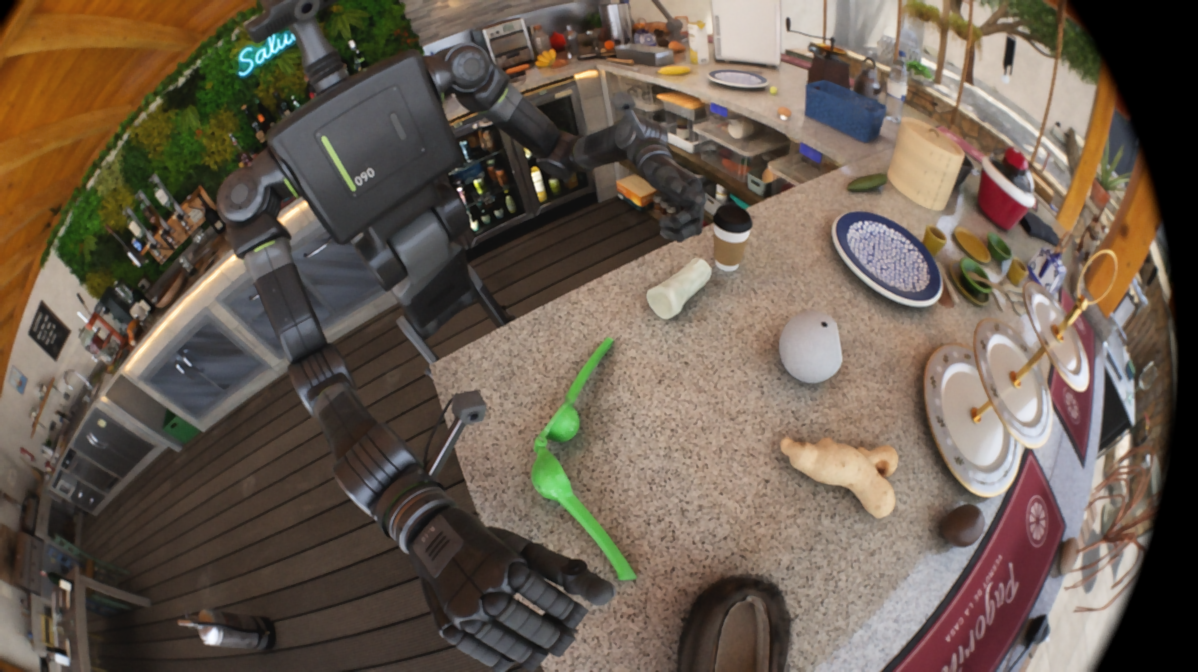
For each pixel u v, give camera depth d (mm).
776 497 372
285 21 285
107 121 861
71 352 1487
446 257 818
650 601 347
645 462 444
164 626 1172
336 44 1518
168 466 2032
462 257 899
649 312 574
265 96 1511
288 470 1712
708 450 431
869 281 465
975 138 1329
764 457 404
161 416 1973
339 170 485
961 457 275
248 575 1371
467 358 609
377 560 1338
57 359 1366
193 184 1599
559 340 585
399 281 741
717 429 442
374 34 1580
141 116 1045
